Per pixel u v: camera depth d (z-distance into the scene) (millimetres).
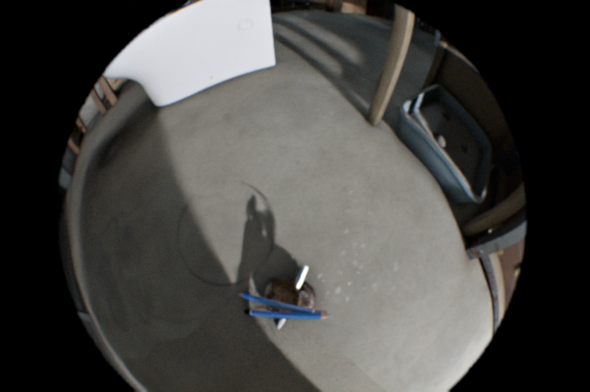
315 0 901
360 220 383
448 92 402
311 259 365
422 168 415
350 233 376
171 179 432
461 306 301
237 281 357
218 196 410
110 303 330
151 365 279
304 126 457
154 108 544
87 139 623
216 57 427
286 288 307
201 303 344
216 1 186
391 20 1196
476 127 375
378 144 437
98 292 336
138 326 318
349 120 461
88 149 568
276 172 421
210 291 351
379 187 402
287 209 395
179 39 282
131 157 473
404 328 309
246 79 538
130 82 753
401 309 323
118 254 377
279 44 632
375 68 556
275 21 809
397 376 268
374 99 380
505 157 283
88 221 416
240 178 420
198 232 388
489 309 268
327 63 558
